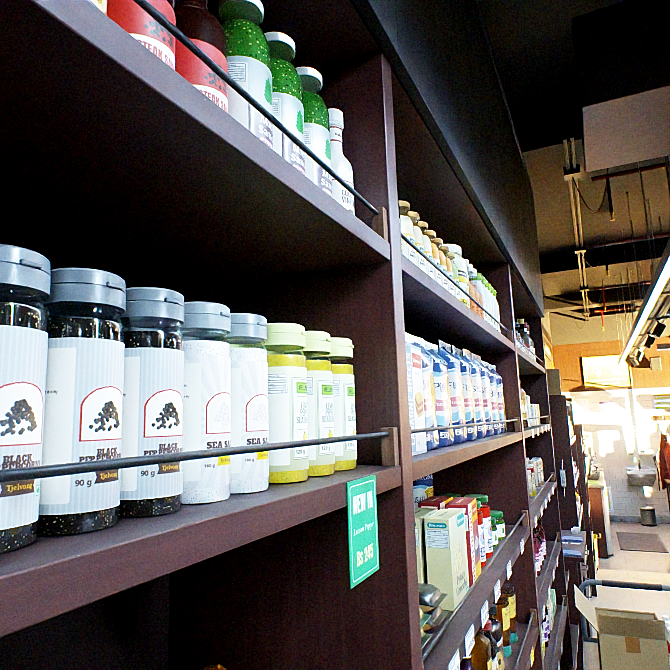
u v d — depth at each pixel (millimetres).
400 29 804
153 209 525
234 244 635
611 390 9263
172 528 316
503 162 1872
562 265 6251
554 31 2623
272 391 532
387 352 709
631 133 1973
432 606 904
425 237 1069
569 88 3090
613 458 9118
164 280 784
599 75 1785
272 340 540
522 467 1761
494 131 1725
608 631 2033
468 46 1400
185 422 412
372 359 717
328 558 708
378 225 721
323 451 581
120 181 462
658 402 8919
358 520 545
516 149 2386
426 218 1431
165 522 335
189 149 412
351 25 720
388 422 696
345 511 706
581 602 2210
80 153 413
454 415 1165
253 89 525
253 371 474
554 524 2784
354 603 684
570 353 9624
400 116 942
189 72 449
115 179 458
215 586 779
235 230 589
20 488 272
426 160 1107
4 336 275
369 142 761
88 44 296
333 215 567
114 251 647
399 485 669
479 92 1501
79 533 307
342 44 756
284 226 582
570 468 4507
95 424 318
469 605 1023
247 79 524
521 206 2335
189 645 786
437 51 1034
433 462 813
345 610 688
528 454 2882
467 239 1613
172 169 444
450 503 1176
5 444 268
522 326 2792
